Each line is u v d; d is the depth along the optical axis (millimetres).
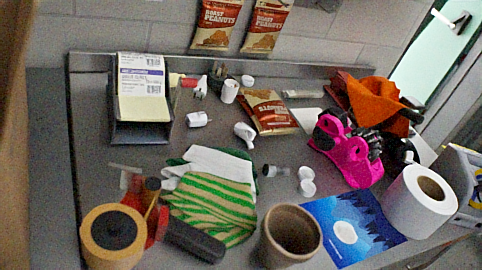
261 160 891
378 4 1205
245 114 1012
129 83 795
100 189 694
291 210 681
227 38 1043
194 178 732
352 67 1323
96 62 939
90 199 671
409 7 1267
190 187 721
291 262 602
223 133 925
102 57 935
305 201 830
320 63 1259
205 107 983
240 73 1149
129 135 809
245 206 713
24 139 604
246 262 669
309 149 979
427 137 2299
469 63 2004
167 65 843
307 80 1266
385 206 870
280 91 1158
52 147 732
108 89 883
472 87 2007
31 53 893
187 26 1010
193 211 687
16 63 343
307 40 1207
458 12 2025
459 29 1988
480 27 1920
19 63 306
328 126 946
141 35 977
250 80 1142
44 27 860
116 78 821
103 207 607
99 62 942
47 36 879
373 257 762
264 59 1157
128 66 800
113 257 547
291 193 837
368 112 1087
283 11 1058
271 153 921
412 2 1255
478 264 2046
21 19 417
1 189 389
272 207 655
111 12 901
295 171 897
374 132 893
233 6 990
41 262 555
